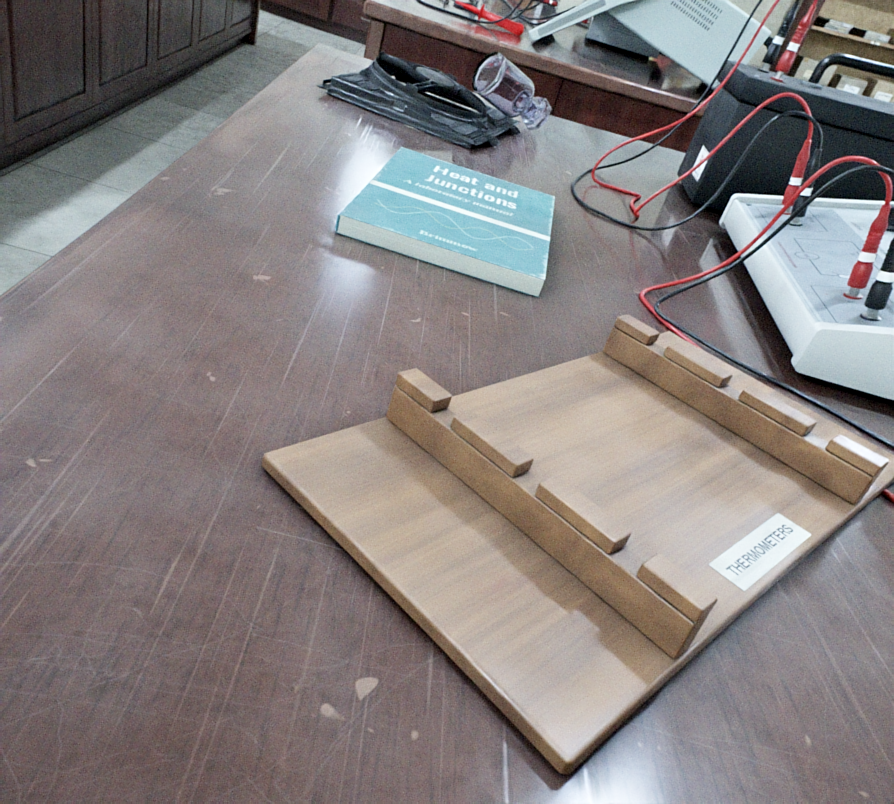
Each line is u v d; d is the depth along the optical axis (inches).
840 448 15.83
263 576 10.64
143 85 139.22
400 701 9.58
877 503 16.96
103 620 9.49
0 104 96.52
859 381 21.33
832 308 22.60
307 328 16.74
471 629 10.39
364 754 8.91
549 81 67.83
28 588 9.62
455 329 18.67
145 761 8.27
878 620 13.57
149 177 115.34
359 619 10.45
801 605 13.32
